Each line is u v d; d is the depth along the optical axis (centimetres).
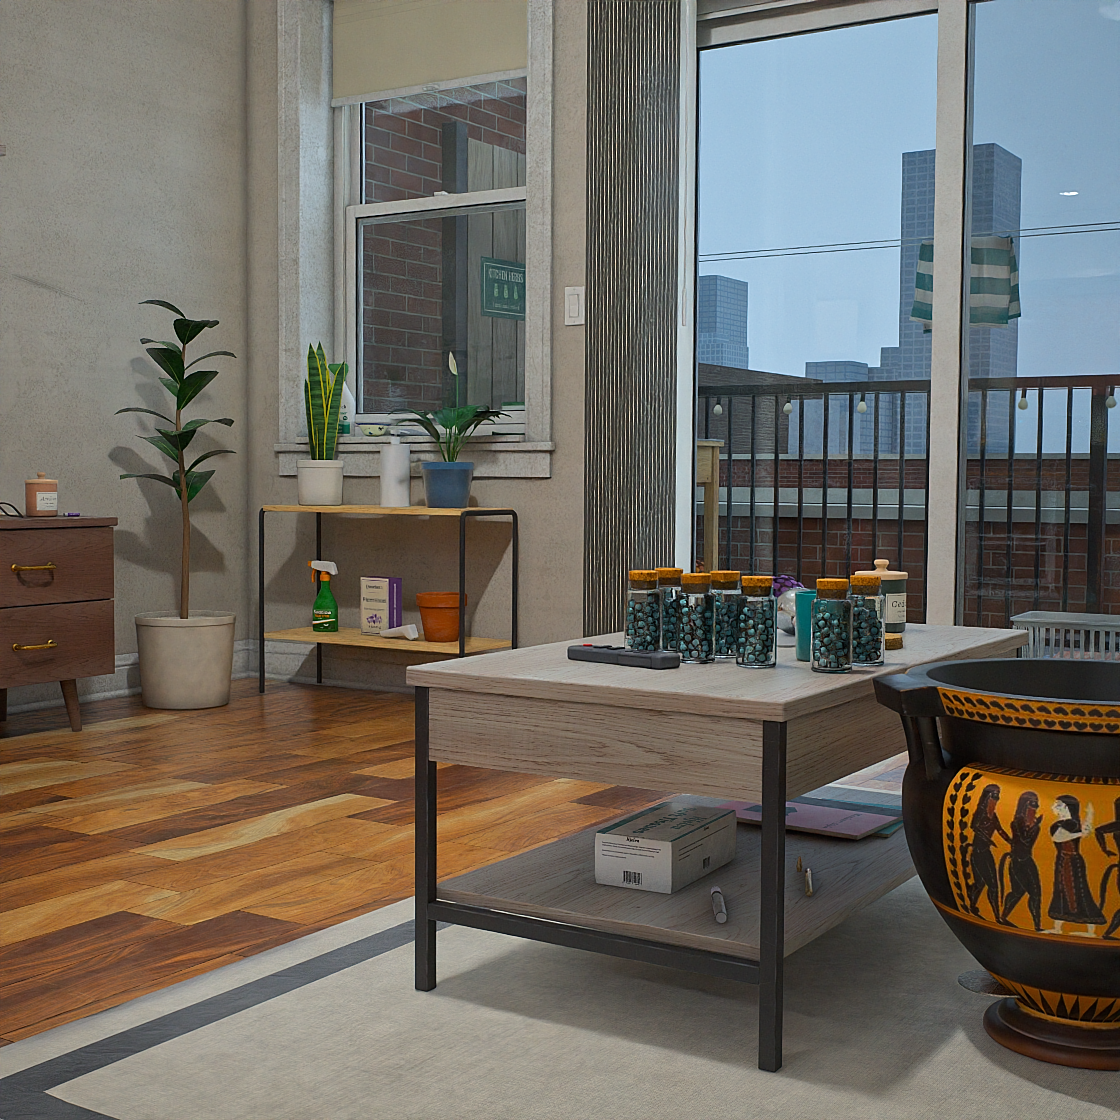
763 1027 181.1
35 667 398.5
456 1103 171.4
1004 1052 187.8
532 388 464.3
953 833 180.4
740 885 210.4
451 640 461.3
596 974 216.0
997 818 175.6
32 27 449.2
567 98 454.8
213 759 378.0
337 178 523.5
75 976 214.8
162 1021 196.5
